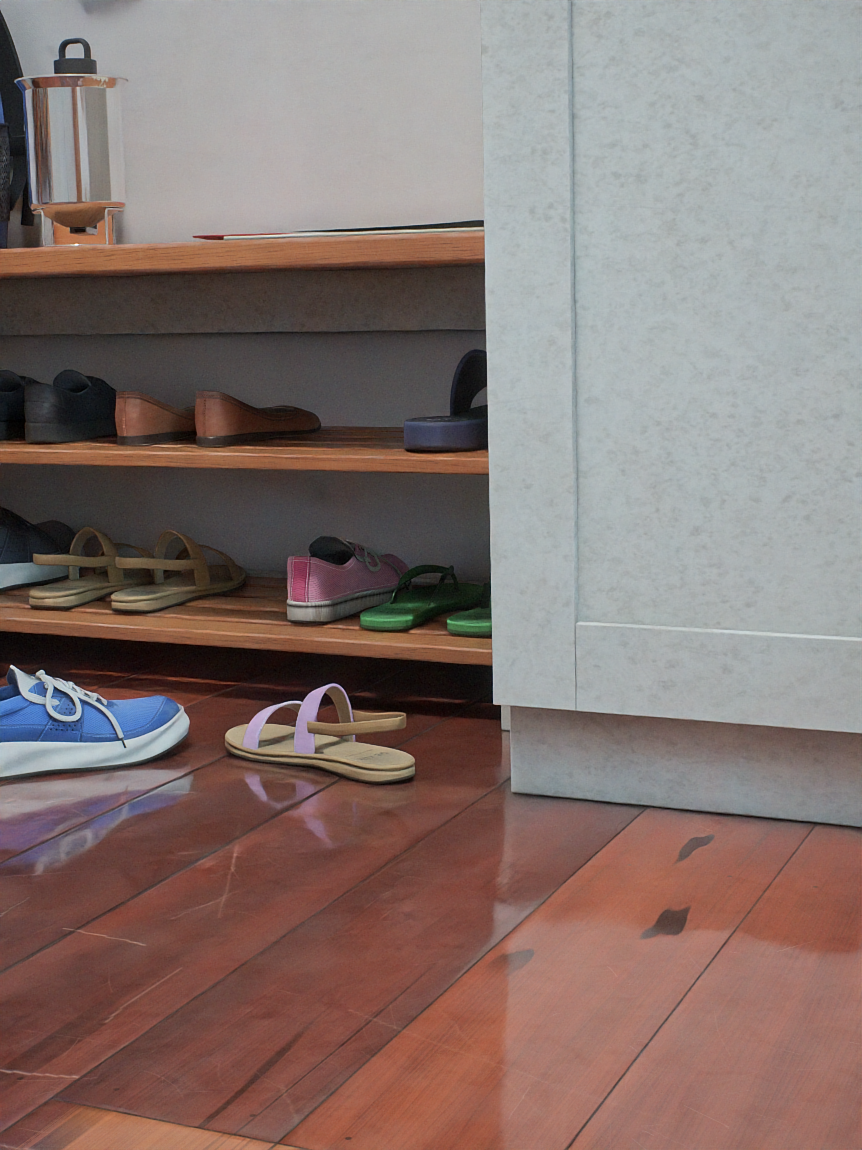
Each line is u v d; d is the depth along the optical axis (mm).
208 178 2145
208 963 1128
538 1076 957
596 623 1393
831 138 1267
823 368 1295
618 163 1333
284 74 2083
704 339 1327
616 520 1377
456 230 1646
